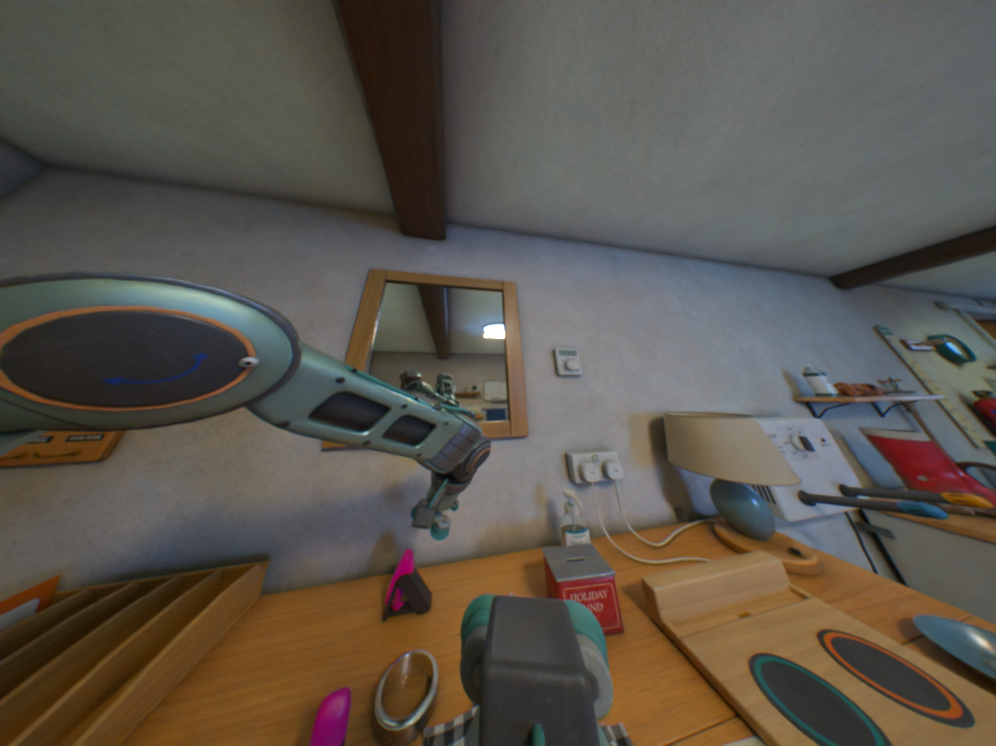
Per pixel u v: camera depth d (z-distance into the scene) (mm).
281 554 421
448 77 477
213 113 530
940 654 281
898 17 409
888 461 712
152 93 494
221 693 255
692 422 548
